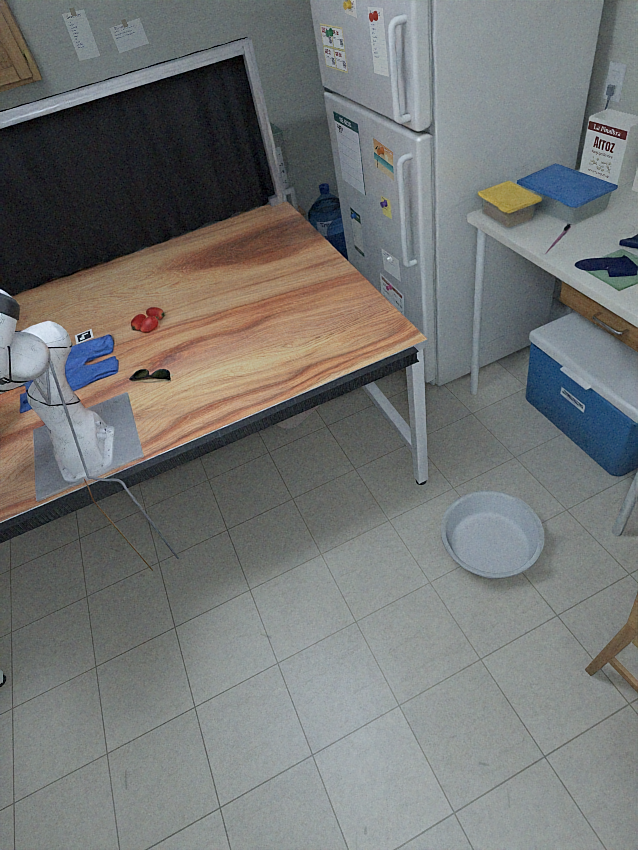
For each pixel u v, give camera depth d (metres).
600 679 1.634
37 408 1.417
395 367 1.649
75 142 2.081
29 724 1.831
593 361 2.014
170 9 2.547
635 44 1.729
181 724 1.749
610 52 1.818
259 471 2.427
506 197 1.772
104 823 1.596
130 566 2.197
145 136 2.161
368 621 1.876
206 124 2.227
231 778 1.620
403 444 2.393
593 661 1.581
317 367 1.666
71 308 2.174
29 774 1.724
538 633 1.754
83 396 1.765
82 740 1.767
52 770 1.720
